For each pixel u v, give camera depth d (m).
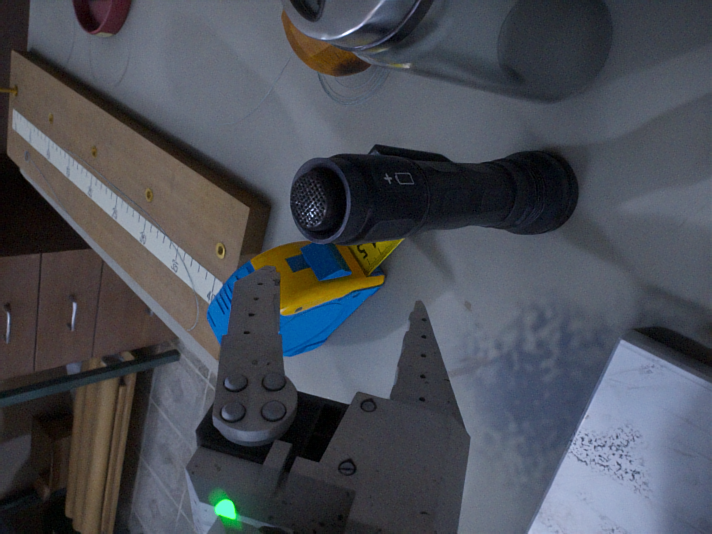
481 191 0.190
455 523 0.129
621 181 0.228
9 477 2.509
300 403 0.153
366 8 0.134
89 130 0.498
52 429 2.396
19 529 2.700
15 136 0.622
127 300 1.762
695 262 0.214
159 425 2.328
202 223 0.397
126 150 0.457
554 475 0.247
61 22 0.551
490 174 0.199
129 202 0.464
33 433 2.460
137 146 0.445
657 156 0.218
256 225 0.371
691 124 0.209
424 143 0.288
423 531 0.121
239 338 0.161
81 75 0.535
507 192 0.204
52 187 0.568
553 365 0.257
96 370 1.917
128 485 2.610
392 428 0.144
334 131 0.328
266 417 0.138
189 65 0.416
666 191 0.217
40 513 2.749
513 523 0.281
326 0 0.141
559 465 0.245
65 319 1.635
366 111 0.311
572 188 0.234
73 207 0.540
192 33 0.408
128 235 0.472
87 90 0.525
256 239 0.378
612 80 0.225
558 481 0.245
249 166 0.383
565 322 0.250
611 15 0.222
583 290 0.244
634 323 0.231
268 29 0.355
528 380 0.265
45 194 0.629
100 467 2.238
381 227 0.154
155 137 0.446
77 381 1.854
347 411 0.147
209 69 0.400
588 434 0.234
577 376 0.250
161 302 0.449
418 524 0.122
